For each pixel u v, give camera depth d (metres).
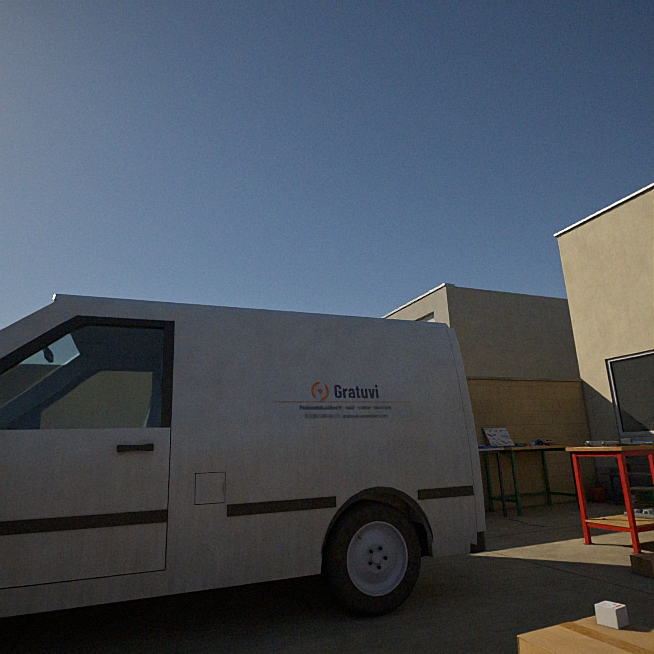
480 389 7.254
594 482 7.284
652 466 4.982
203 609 2.991
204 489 2.508
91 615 2.945
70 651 2.406
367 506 2.879
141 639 2.536
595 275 7.961
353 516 2.825
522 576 3.456
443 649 2.279
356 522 2.822
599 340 7.821
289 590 3.333
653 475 4.967
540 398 7.660
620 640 1.245
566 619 2.594
